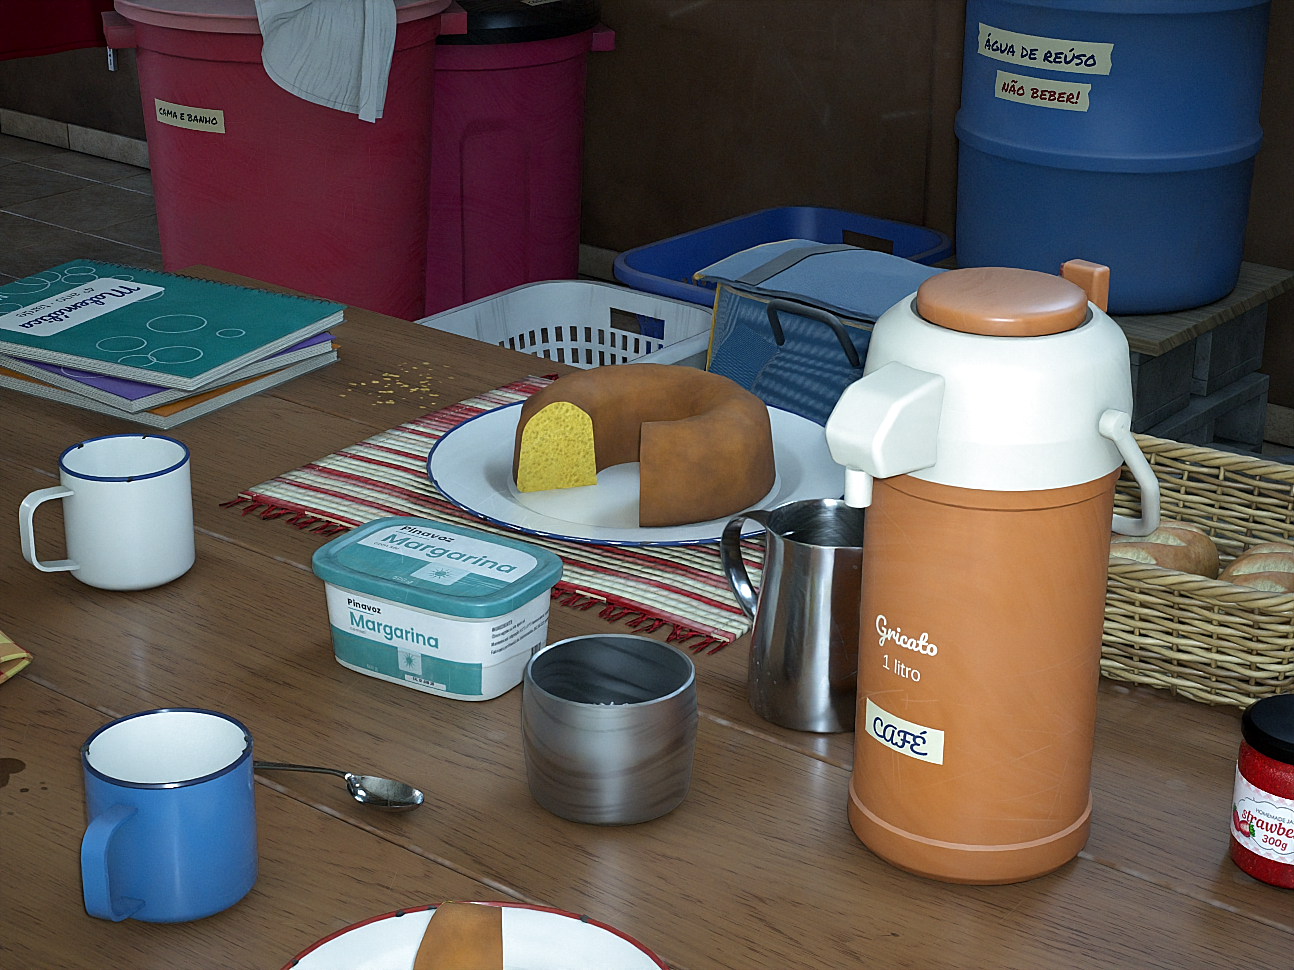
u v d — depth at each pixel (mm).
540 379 1895
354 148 3819
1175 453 1541
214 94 3758
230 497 1669
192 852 1139
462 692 1378
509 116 4363
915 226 4218
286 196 3814
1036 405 1103
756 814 1263
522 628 1386
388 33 3710
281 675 1411
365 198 3865
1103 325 1134
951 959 1137
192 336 1869
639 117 4664
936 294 1136
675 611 1490
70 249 5011
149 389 1796
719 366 2046
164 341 1857
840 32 4316
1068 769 1190
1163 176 3535
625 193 4740
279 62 3679
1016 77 3554
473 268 4469
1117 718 1369
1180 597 1354
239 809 1152
